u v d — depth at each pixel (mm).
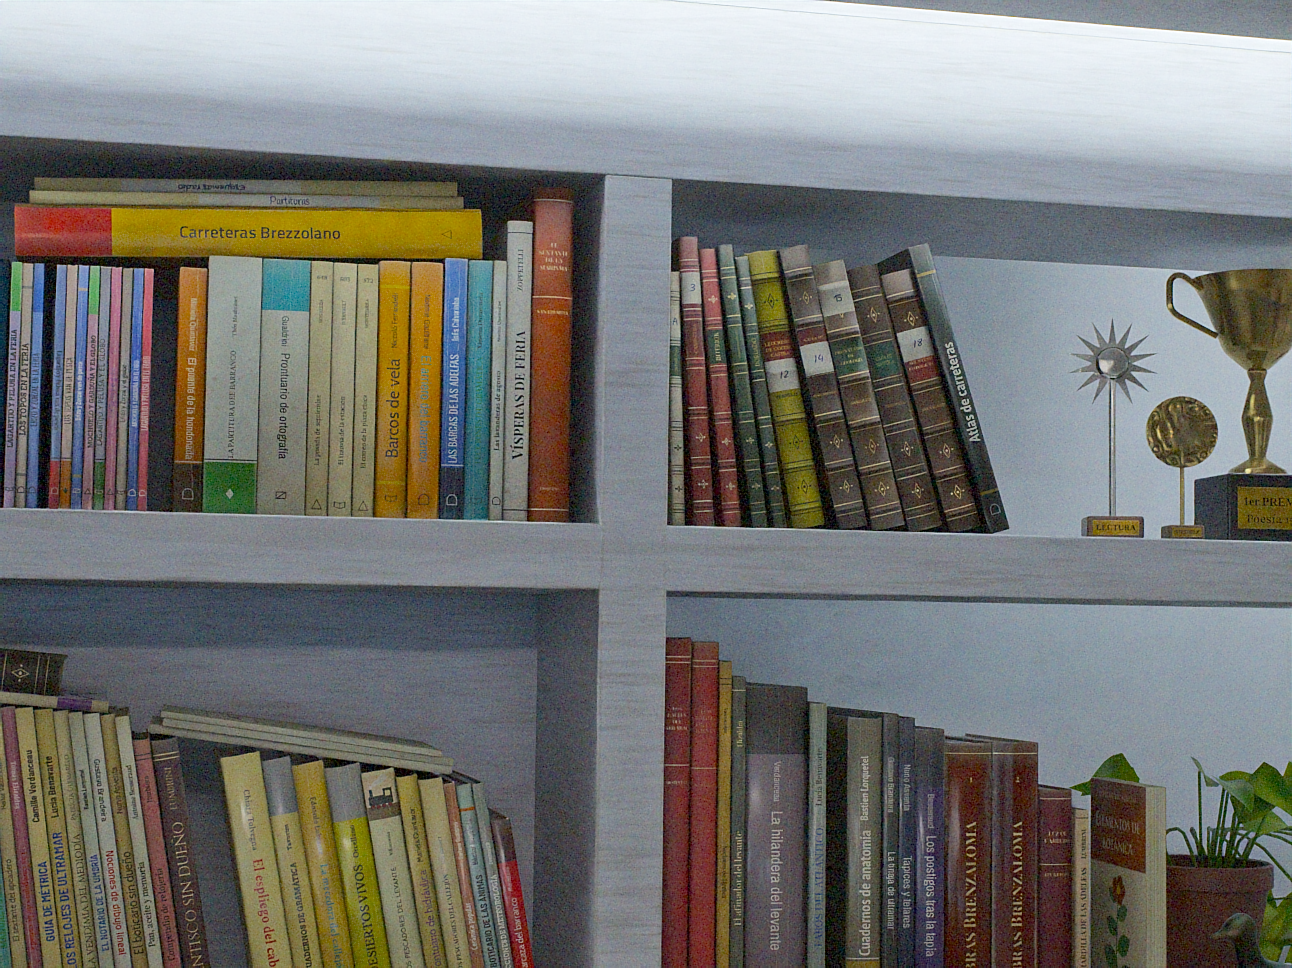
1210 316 2310
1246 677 2938
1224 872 2316
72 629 2239
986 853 2134
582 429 2145
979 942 2124
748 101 2110
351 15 2025
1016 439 2883
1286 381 2982
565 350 2069
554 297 2067
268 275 2006
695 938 2060
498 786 2331
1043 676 2870
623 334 2066
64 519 1936
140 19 1980
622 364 2064
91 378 1961
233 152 2000
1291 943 2580
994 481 2161
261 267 2005
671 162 2088
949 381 2156
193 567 1959
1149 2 2016
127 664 2250
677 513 2082
